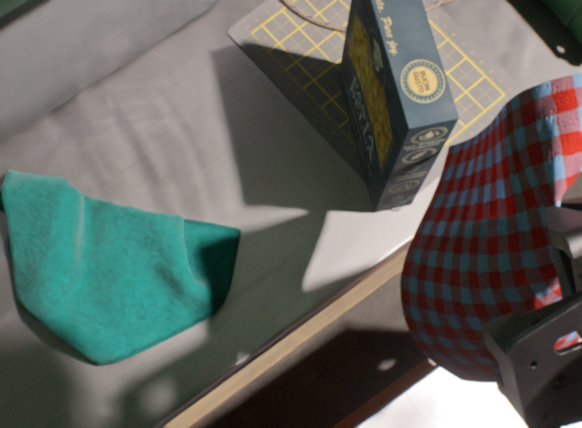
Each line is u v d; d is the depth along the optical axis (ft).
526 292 1.387
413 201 2.260
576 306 0.857
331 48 2.392
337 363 4.904
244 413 4.806
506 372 0.905
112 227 2.173
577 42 2.421
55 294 2.078
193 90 2.355
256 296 2.172
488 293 1.473
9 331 2.135
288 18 2.421
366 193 2.266
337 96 2.345
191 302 2.126
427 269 1.684
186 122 2.324
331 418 4.804
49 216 2.123
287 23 2.416
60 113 2.327
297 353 4.919
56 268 2.090
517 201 1.333
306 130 2.322
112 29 2.172
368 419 2.274
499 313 1.484
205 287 2.129
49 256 2.097
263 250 2.211
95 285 2.141
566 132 1.196
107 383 2.097
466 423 2.273
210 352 2.125
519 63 2.397
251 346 2.131
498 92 2.356
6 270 2.185
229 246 2.205
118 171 2.276
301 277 2.190
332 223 2.238
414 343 4.947
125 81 2.361
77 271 2.134
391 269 4.466
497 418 2.279
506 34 2.426
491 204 1.445
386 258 2.214
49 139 2.302
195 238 2.211
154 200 2.251
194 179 2.271
